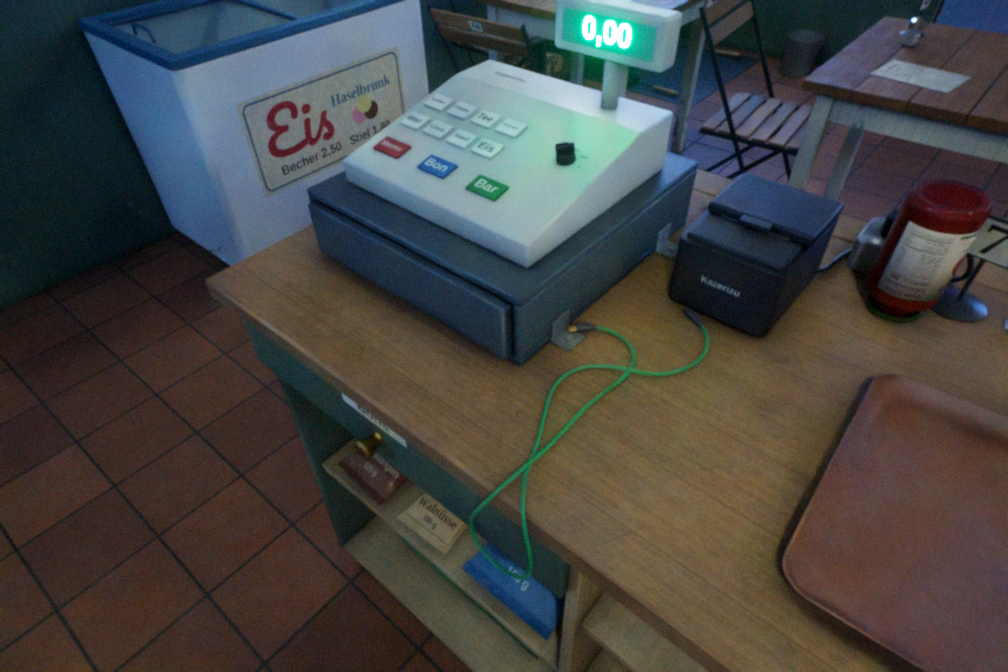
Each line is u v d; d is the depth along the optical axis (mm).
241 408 1967
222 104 2004
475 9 3477
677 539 611
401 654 1420
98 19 2137
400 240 812
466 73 993
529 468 667
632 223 854
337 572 1564
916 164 2995
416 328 845
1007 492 640
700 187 1101
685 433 705
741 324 812
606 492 651
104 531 1667
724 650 537
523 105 910
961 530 610
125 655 1438
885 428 700
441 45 3400
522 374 777
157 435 1897
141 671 1412
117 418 1950
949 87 1786
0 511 1722
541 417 721
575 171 800
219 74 1958
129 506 1720
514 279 740
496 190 795
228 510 1701
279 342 861
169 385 2048
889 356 787
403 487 1245
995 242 785
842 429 705
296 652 1429
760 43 2437
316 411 1212
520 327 740
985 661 526
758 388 752
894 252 781
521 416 728
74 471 1810
